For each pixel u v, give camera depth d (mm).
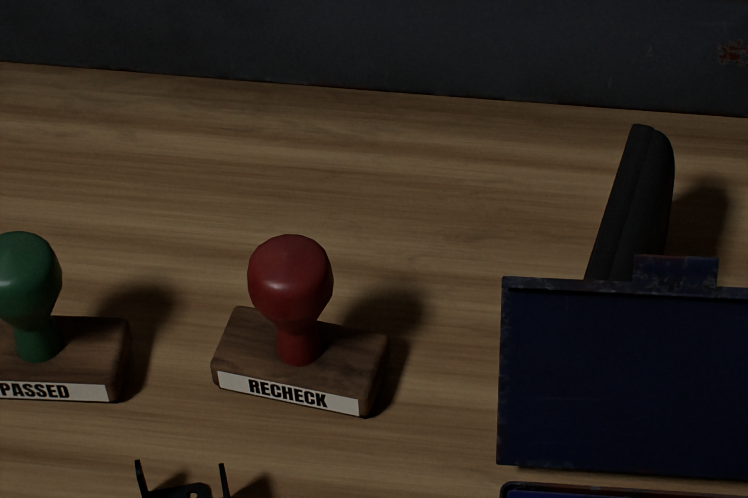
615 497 599
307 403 637
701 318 570
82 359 641
